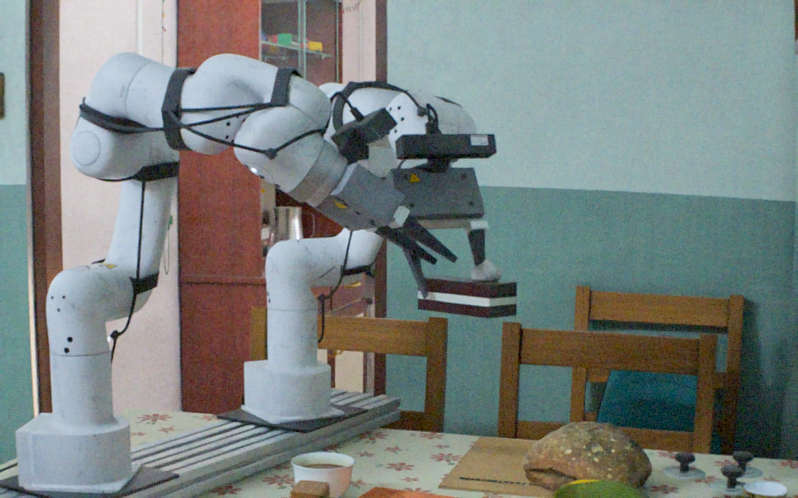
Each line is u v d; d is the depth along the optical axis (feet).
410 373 9.266
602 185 8.451
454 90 8.669
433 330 6.919
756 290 8.220
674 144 8.203
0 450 10.753
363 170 4.299
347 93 5.300
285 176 4.313
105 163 4.619
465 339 9.058
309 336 6.172
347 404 6.676
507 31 8.434
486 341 9.005
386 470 5.790
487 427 9.146
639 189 8.363
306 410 6.164
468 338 9.048
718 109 8.035
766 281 8.180
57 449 4.890
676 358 6.475
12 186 10.127
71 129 11.007
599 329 8.688
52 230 10.325
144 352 12.868
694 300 8.258
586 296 8.456
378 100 5.150
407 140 4.622
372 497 5.311
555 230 8.643
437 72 8.682
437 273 9.022
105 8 11.357
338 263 6.165
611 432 5.353
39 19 9.809
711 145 8.110
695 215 8.262
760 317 8.250
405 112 4.907
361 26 19.254
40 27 9.822
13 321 10.409
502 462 5.870
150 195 5.035
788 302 8.154
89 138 4.597
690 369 6.456
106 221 11.828
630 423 7.772
